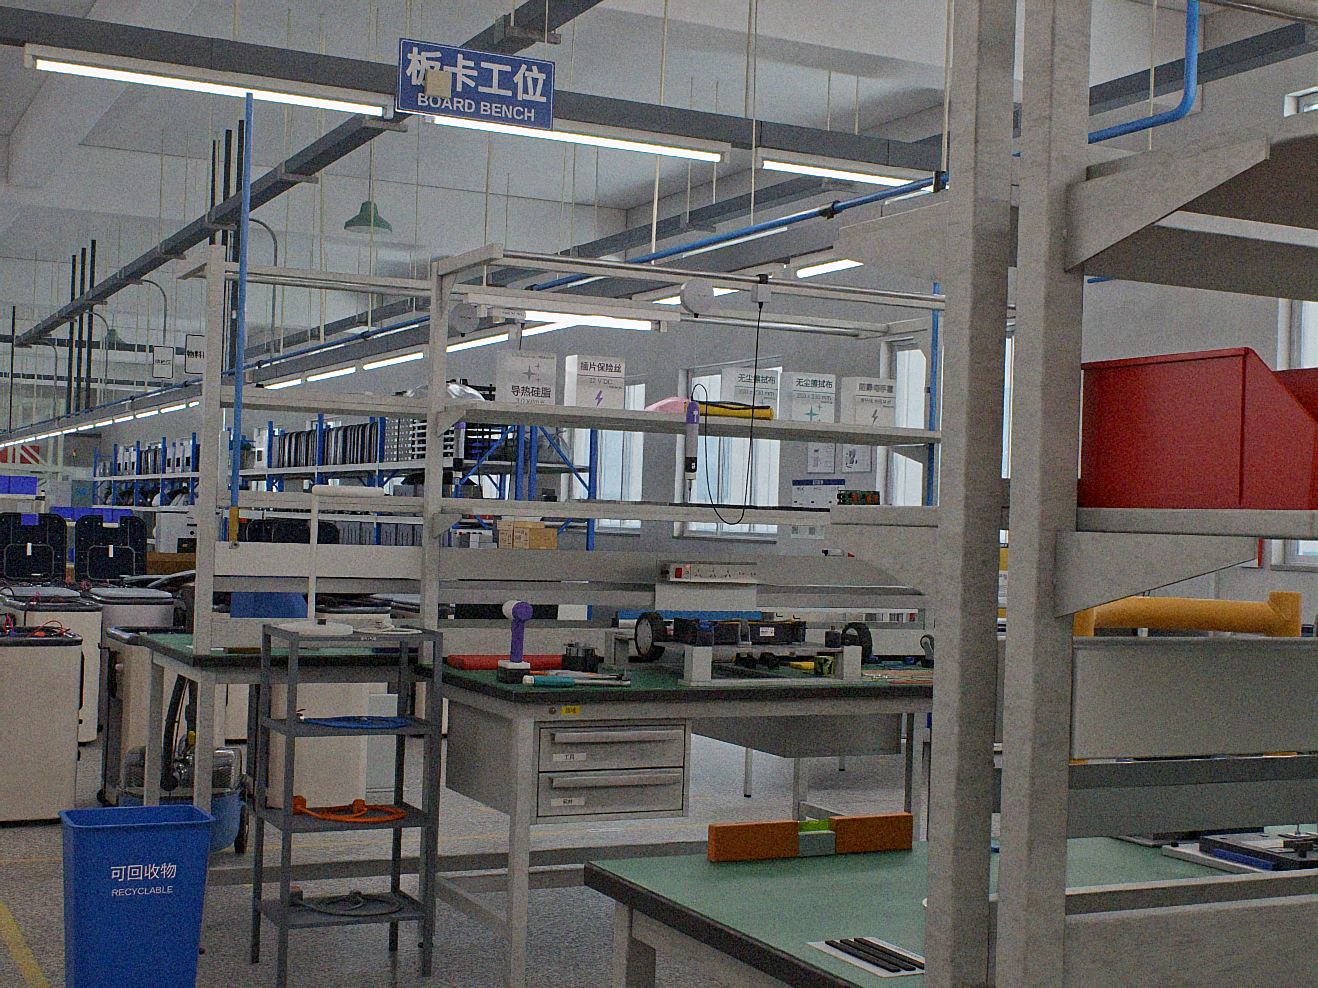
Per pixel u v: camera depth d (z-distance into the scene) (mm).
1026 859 1421
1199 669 1493
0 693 6447
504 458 15755
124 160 16258
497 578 5115
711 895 1989
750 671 4941
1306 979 1569
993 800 1562
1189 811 1500
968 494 1515
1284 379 1467
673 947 2021
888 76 10385
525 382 5342
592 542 15119
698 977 4677
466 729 4776
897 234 1652
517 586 5170
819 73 12714
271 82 6098
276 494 4831
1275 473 1278
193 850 4212
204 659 4735
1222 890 1647
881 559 1656
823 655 5384
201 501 4737
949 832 1515
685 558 5386
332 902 4702
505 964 4329
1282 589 10265
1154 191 1342
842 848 2271
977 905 1519
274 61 6076
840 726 5707
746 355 16105
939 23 10118
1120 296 11608
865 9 9895
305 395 4866
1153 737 1470
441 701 4915
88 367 21863
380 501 4961
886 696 4753
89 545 13647
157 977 4190
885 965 1680
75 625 8638
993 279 1526
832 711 4717
